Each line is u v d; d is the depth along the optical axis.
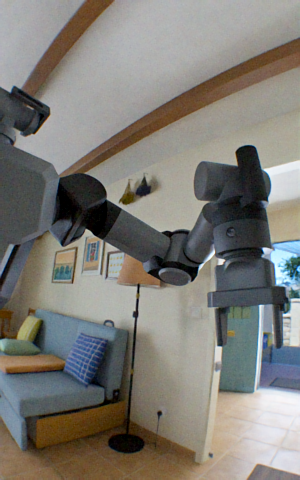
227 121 1.579
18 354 2.105
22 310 3.976
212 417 1.337
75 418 1.428
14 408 1.252
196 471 1.133
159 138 1.871
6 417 1.367
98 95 1.439
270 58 0.945
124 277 1.665
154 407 1.609
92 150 2.081
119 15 0.876
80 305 2.616
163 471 1.141
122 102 1.499
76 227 0.505
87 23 0.842
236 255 0.320
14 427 1.233
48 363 1.966
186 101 1.331
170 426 1.467
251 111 1.439
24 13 0.822
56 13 0.847
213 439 1.533
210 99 1.276
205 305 1.550
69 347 2.241
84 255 2.766
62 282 2.997
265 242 0.303
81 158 2.213
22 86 1.280
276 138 1.411
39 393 1.371
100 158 2.026
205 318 1.525
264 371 3.503
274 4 0.703
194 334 1.552
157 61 1.151
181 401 1.472
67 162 2.305
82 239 2.905
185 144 1.917
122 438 1.499
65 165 2.362
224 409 2.118
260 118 1.487
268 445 1.354
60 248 3.308
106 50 1.089
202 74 1.208
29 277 4.014
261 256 0.322
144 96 1.434
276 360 4.254
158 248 0.550
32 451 1.184
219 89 1.189
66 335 2.344
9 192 0.327
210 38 0.963
